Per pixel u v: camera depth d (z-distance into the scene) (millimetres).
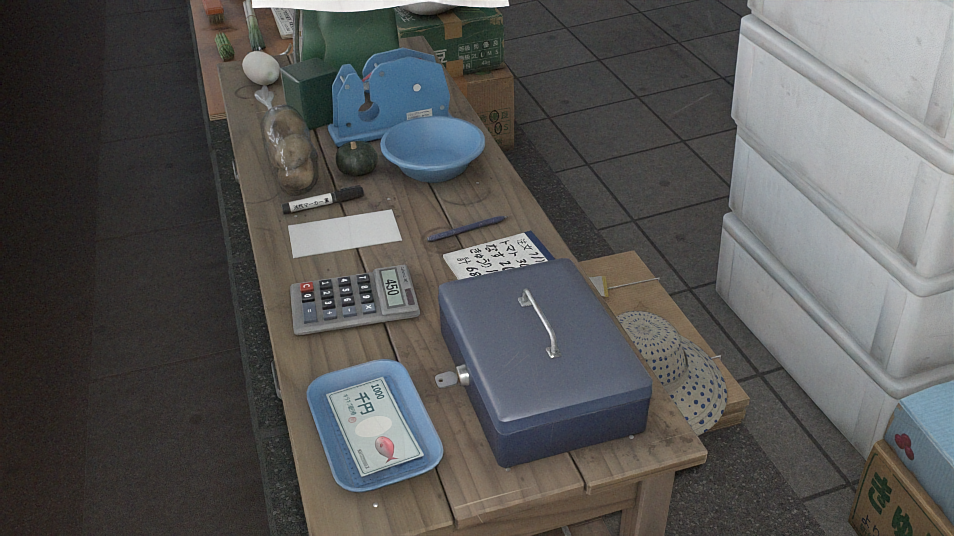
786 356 1818
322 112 1692
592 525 1385
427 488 1014
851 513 1540
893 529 1420
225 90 1839
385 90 1616
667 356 1635
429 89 1647
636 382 1023
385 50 1791
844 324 1600
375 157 1548
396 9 2454
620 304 1935
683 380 1676
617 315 1906
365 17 1750
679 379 1658
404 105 1647
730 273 1952
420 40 2030
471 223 1438
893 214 1392
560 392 1009
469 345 1078
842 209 1526
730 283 1967
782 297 1773
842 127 1456
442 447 1038
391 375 1153
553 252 1372
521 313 1120
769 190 1740
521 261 1341
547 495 1007
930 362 1497
